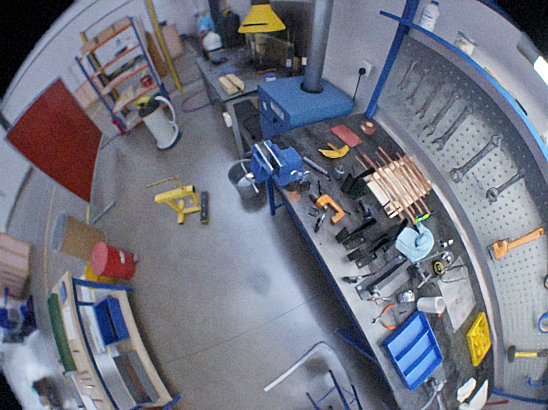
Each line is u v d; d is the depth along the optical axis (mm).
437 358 488
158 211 1564
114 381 970
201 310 1314
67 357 362
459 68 260
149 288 1342
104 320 1009
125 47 820
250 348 1239
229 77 945
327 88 902
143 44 895
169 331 1241
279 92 869
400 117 676
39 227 1475
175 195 1229
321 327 1297
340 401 1087
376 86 667
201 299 1341
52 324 407
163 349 1184
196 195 1406
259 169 610
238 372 1171
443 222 686
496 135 258
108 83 1185
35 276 1146
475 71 204
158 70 1496
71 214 1561
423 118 561
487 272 540
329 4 331
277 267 1433
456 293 580
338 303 1354
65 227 832
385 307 579
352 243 645
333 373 1177
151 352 1160
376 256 632
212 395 1084
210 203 1589
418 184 732
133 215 1551
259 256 1456
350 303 585
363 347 783
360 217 680
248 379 1155
